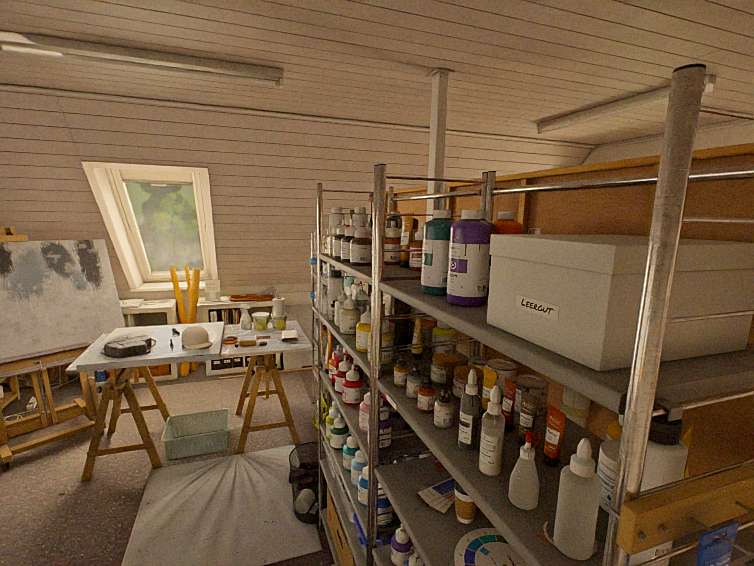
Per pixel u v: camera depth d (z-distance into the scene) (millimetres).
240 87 2408
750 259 564
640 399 417
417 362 1354
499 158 3891
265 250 4202
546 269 581
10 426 3033
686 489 450
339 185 3706
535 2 1391
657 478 537
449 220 949
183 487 2532
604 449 694
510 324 662
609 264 481
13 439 3024
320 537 2165
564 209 1376
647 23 1524
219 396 3792
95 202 3260
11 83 2420
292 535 2172
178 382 4085
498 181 1665
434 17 1511
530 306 615
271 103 2750
